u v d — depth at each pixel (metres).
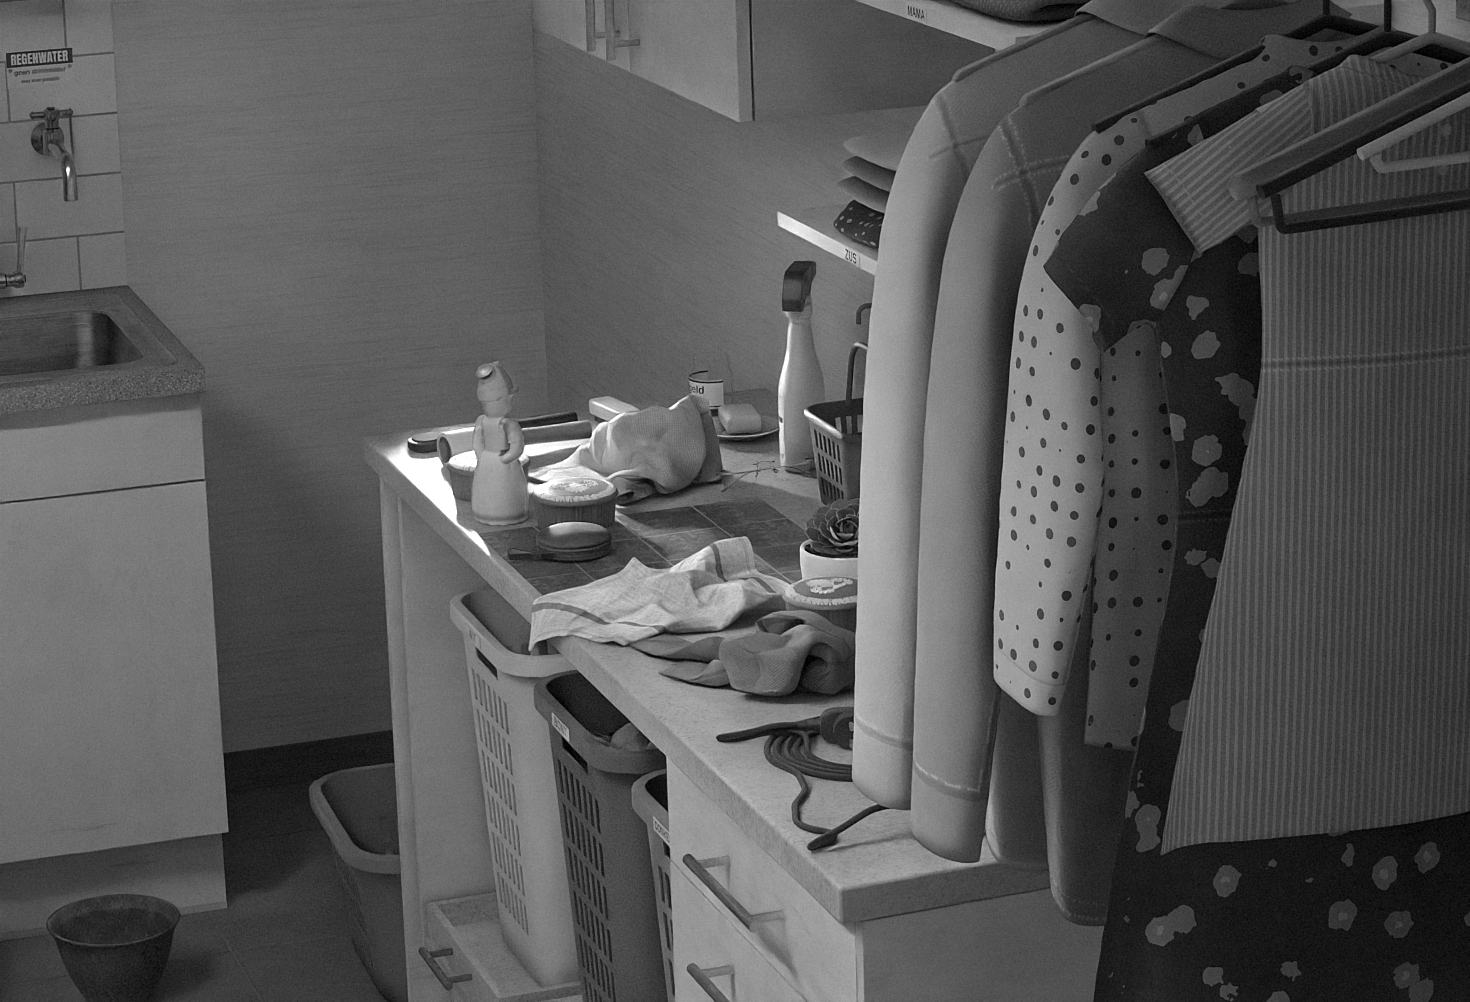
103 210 5.979
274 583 6.179
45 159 5.934
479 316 6.242
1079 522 2.871
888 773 3.176
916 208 3.104
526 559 4.435
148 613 5.504
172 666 5.529
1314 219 2.684
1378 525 2.801
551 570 4.391
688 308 5.548
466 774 5.122
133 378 5.410
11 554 5.416
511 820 4.908
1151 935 2.890
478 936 5.087
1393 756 2.839
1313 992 2.936
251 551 6.157
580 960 4.667
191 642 5.534
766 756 3.723
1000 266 2.972
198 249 6.053
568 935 4.862
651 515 4.610
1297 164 2.669
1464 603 2.838
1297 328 2.758
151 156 6.003
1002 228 2.972
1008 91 3.116
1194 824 2.809
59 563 5.444
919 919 3.415
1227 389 2.825
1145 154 2.777
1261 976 2.921
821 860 3.450
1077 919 3.043
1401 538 2.811
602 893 4.514
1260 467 2.770
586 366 6.073
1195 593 2.852
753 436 4.921
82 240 5.974
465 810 5.129
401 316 6.193
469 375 6.251
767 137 5.157
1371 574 2.807
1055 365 2.866
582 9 4.814
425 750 5.096
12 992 5.360
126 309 5.823
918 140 3.113
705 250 5.451
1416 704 2.838
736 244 5.318
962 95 3.110
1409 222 2.772
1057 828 3.028
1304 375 2.765
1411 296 2.783
